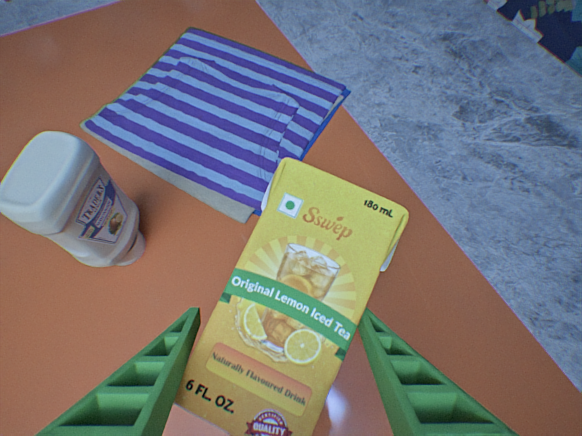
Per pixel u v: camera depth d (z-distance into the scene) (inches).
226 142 15.99
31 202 8.65
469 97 18.15
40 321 12.88
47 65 18.79
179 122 16.48
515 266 14.07
